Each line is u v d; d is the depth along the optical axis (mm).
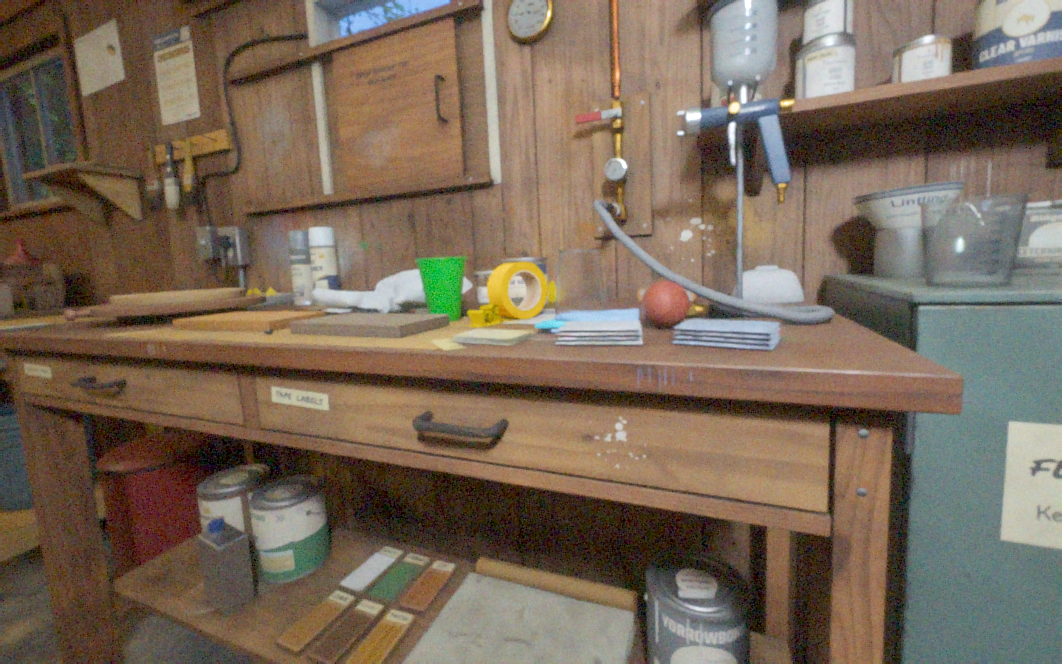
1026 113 717
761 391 352
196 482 1406
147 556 1328
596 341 465
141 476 1306
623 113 929
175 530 1359
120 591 1061
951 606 486
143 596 1041
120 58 1609
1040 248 609
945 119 756
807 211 849
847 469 361
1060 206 591
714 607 690
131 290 1761
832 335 459
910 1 755
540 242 1072
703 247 929
